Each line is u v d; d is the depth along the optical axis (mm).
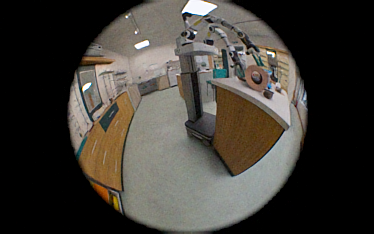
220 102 563
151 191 498
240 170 434
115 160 616
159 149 1091
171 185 612
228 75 3452
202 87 3136
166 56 3288
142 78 3449
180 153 1006
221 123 635
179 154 994
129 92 1987
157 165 859
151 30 1022
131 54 2292
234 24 598
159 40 2113
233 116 464
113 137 828
